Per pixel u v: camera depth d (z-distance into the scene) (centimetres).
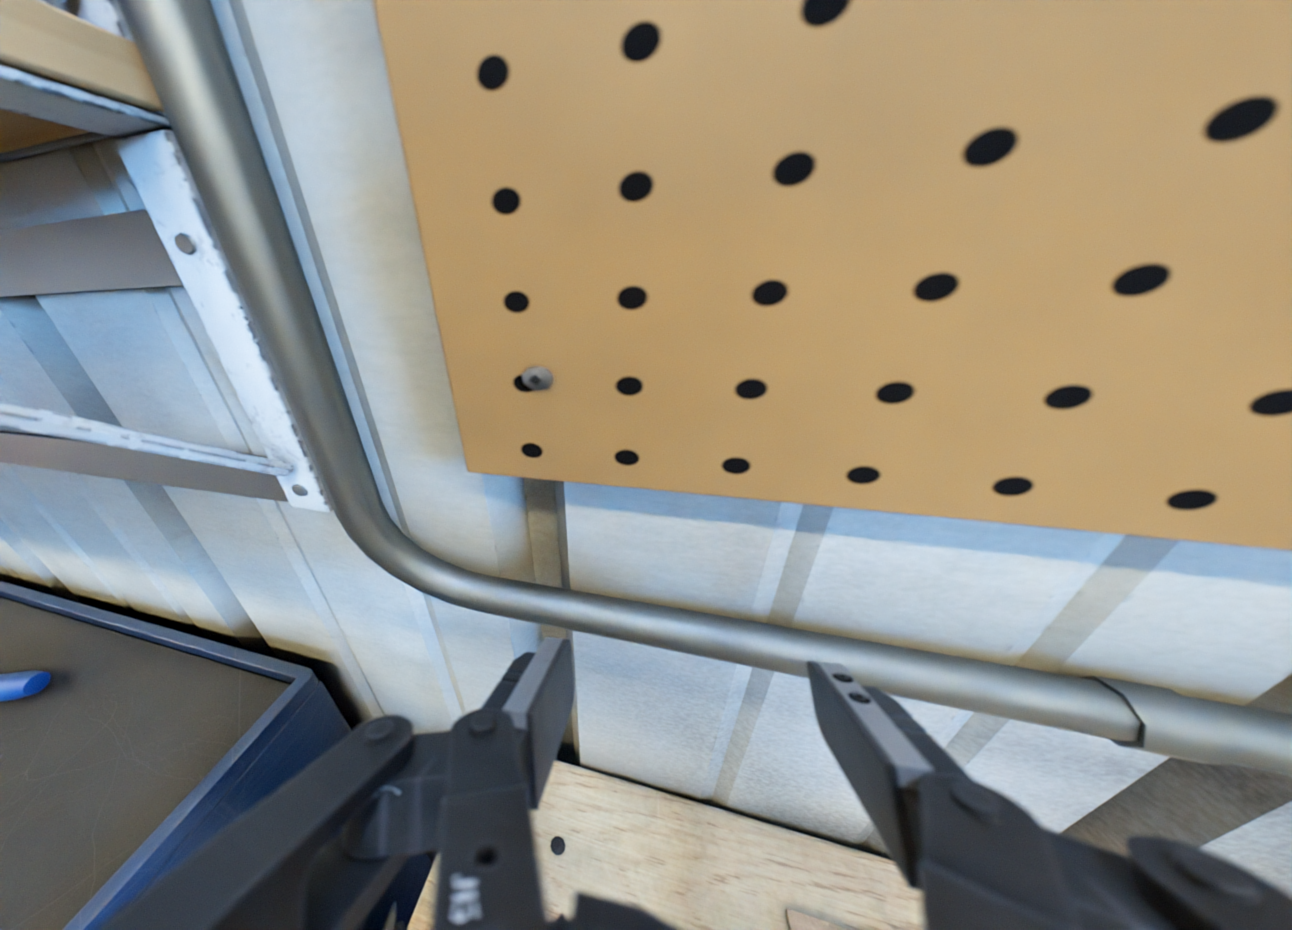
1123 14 5.1
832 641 13.3
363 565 20.6
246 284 11.4
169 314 15.8
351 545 20.0
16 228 14.9
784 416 8.7
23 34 8.5
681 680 18.0
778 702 17.0
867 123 6.1
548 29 6.6
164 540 25.5
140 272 14.3
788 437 8.9
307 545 21.1
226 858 5.3
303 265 13.1
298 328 12.2
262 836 5.6
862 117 6.1
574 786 23.3
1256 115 5.2
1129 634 11.4
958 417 7.8
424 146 8.0
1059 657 12.4
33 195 14.5
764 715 17.6
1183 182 5.6
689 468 9.9
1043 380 7.1
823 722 9.3
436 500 16.6
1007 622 12.3
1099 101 5.4
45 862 17.7
